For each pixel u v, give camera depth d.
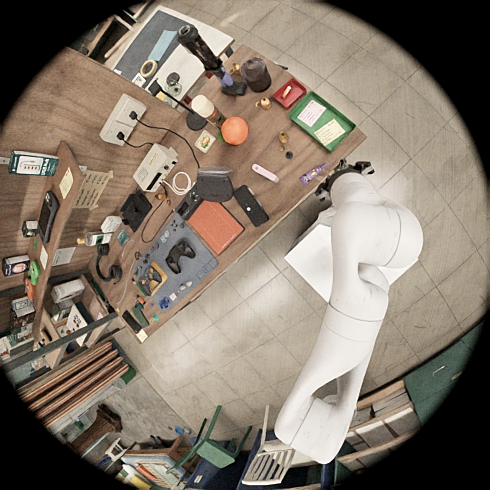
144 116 0.703
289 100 0.653
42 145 0.494
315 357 0.244
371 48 1.013
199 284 0.913
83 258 1.146
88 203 0.847
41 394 1.460
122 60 0.891
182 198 0.876
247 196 0.745
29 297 0.770
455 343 1.077
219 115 0.659
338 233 0.211
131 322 1.130
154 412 2.518
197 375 2.032
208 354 1.921
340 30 1.055
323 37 1.113
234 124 0.641
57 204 0.557
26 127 0.413
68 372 1.757
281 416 0.263
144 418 2.678
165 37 0.775
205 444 1.608
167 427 2.490
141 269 1.027
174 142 0.849
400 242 0.181
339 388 0.308
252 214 0.750
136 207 0.977
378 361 1.344
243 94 0.695
